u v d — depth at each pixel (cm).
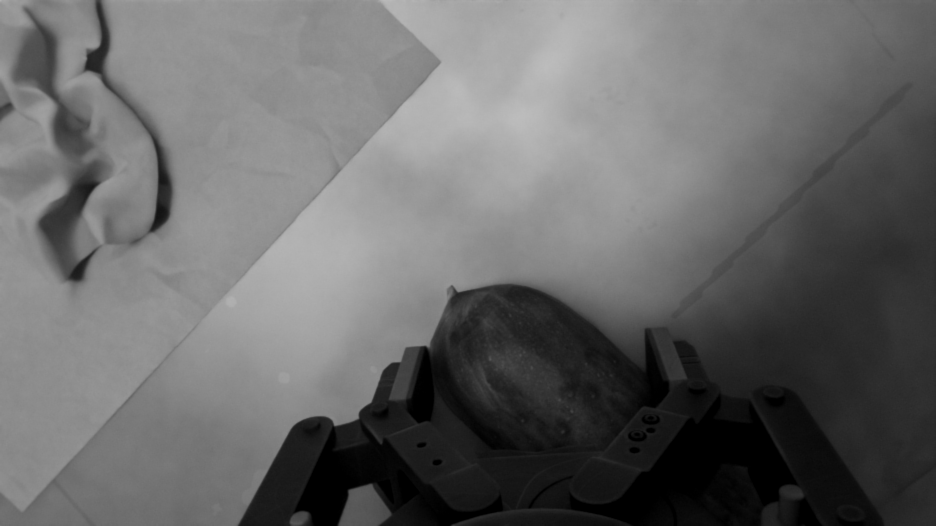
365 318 28.2
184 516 29.5
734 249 26.9
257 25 27.4
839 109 26.2
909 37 25.8
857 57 25.9
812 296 26.8
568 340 23.4
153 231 28.4
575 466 18.2
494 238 27.5
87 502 29.7
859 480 27.3
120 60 27.9
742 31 26.2
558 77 26.8
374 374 28.3
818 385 27.1
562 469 18.1
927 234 26.3
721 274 27.0
